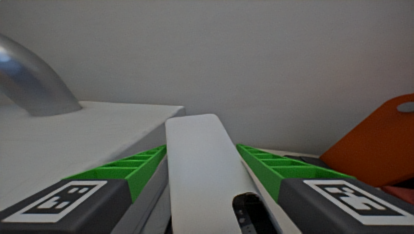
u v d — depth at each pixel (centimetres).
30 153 11.3
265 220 6.6
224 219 6.5
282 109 32.4
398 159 17.5
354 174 22.6
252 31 23.5
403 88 23.9
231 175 8.3
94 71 38.6
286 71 26.5
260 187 26.5
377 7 18.4
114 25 28.4
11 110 27.5
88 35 31.4
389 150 18.5
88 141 13.5
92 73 39.3
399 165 17.3
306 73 25.9
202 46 27.1
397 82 23.5
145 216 18.9
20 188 7.7
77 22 29.9
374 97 25.9
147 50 30.4
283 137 38.5
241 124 38.9
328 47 22.5
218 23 23.9
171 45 28.4
